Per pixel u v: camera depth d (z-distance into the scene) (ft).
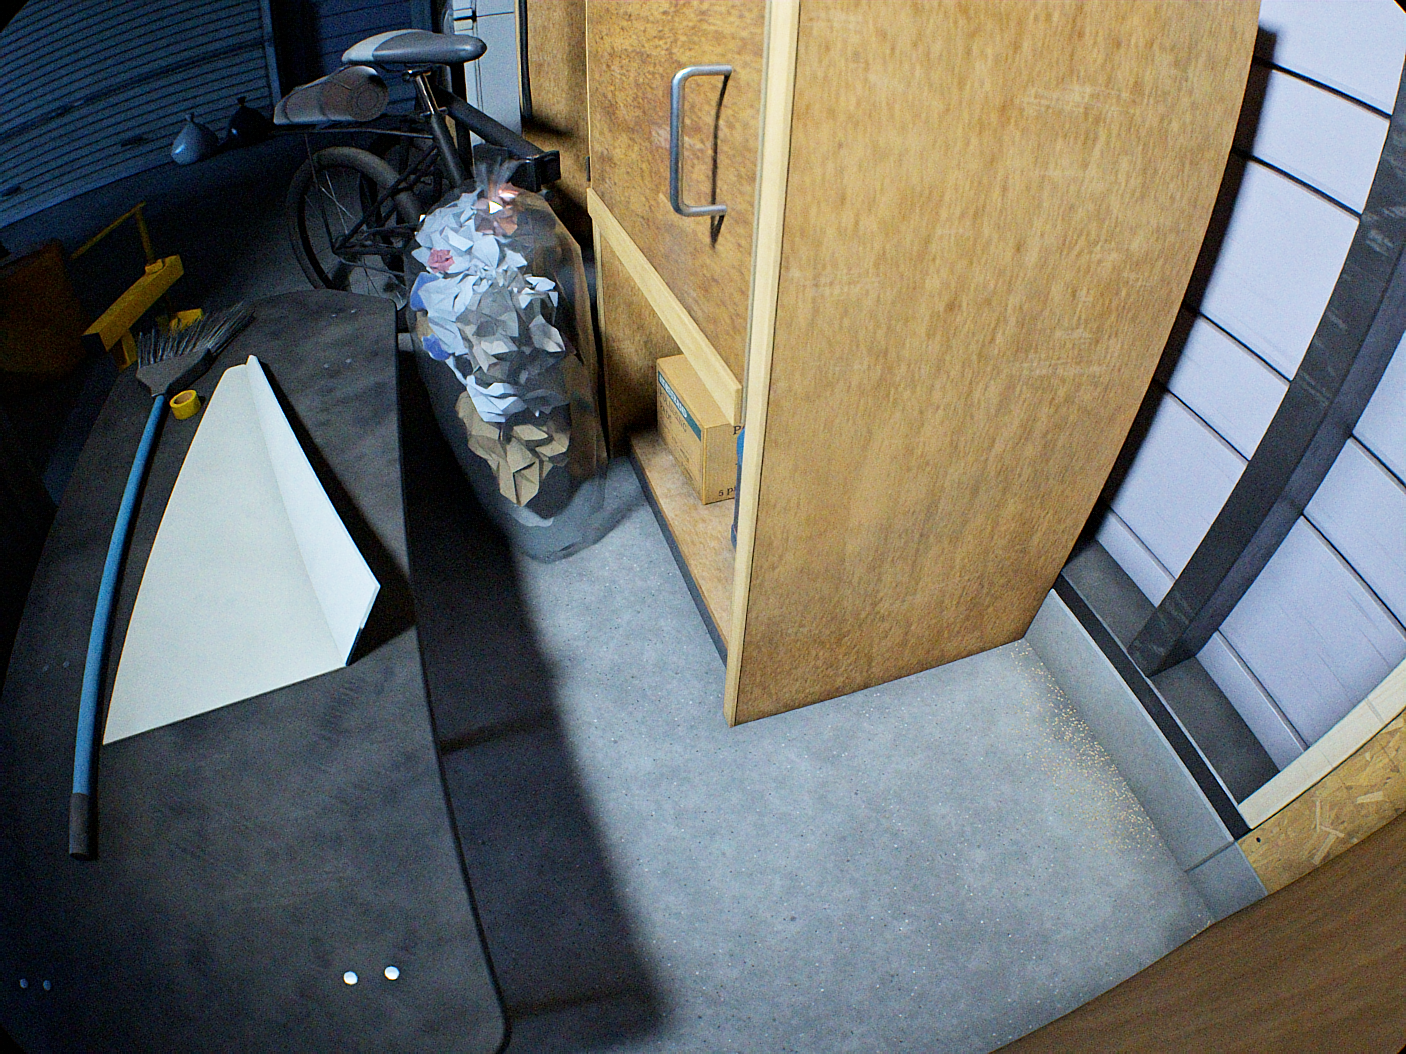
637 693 3.281
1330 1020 0.508
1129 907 2.480
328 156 4.419
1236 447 2.410
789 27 1.211
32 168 10.199
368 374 3.244
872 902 2.584
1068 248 1.835
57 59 8.743
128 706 1.889
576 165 5.621
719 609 3.357
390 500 2.628
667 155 2.072
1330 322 1.597
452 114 4.262
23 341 4.798
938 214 1.649
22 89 8.725
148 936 1.377
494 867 2.648
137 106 10.583
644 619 3.583
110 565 2.239
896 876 2.663
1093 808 2.840
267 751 1.859
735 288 1.848
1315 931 1.007
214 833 1.646
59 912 1.348
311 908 1.537
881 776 2.996
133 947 1.341
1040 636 3.388
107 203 10.069
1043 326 2.027
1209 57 1.434
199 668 2.026
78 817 1.526
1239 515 2.131
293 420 2.990
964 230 1.703
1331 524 2.036
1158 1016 1.199
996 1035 2.137
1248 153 1.934
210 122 11.682
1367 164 1.465
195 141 10.946
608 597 3.675
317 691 2.024
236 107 11.688
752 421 2.008
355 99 3.935
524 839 2.747
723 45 1.481
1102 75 1.437
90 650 1.957
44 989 1.152
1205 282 2.320
